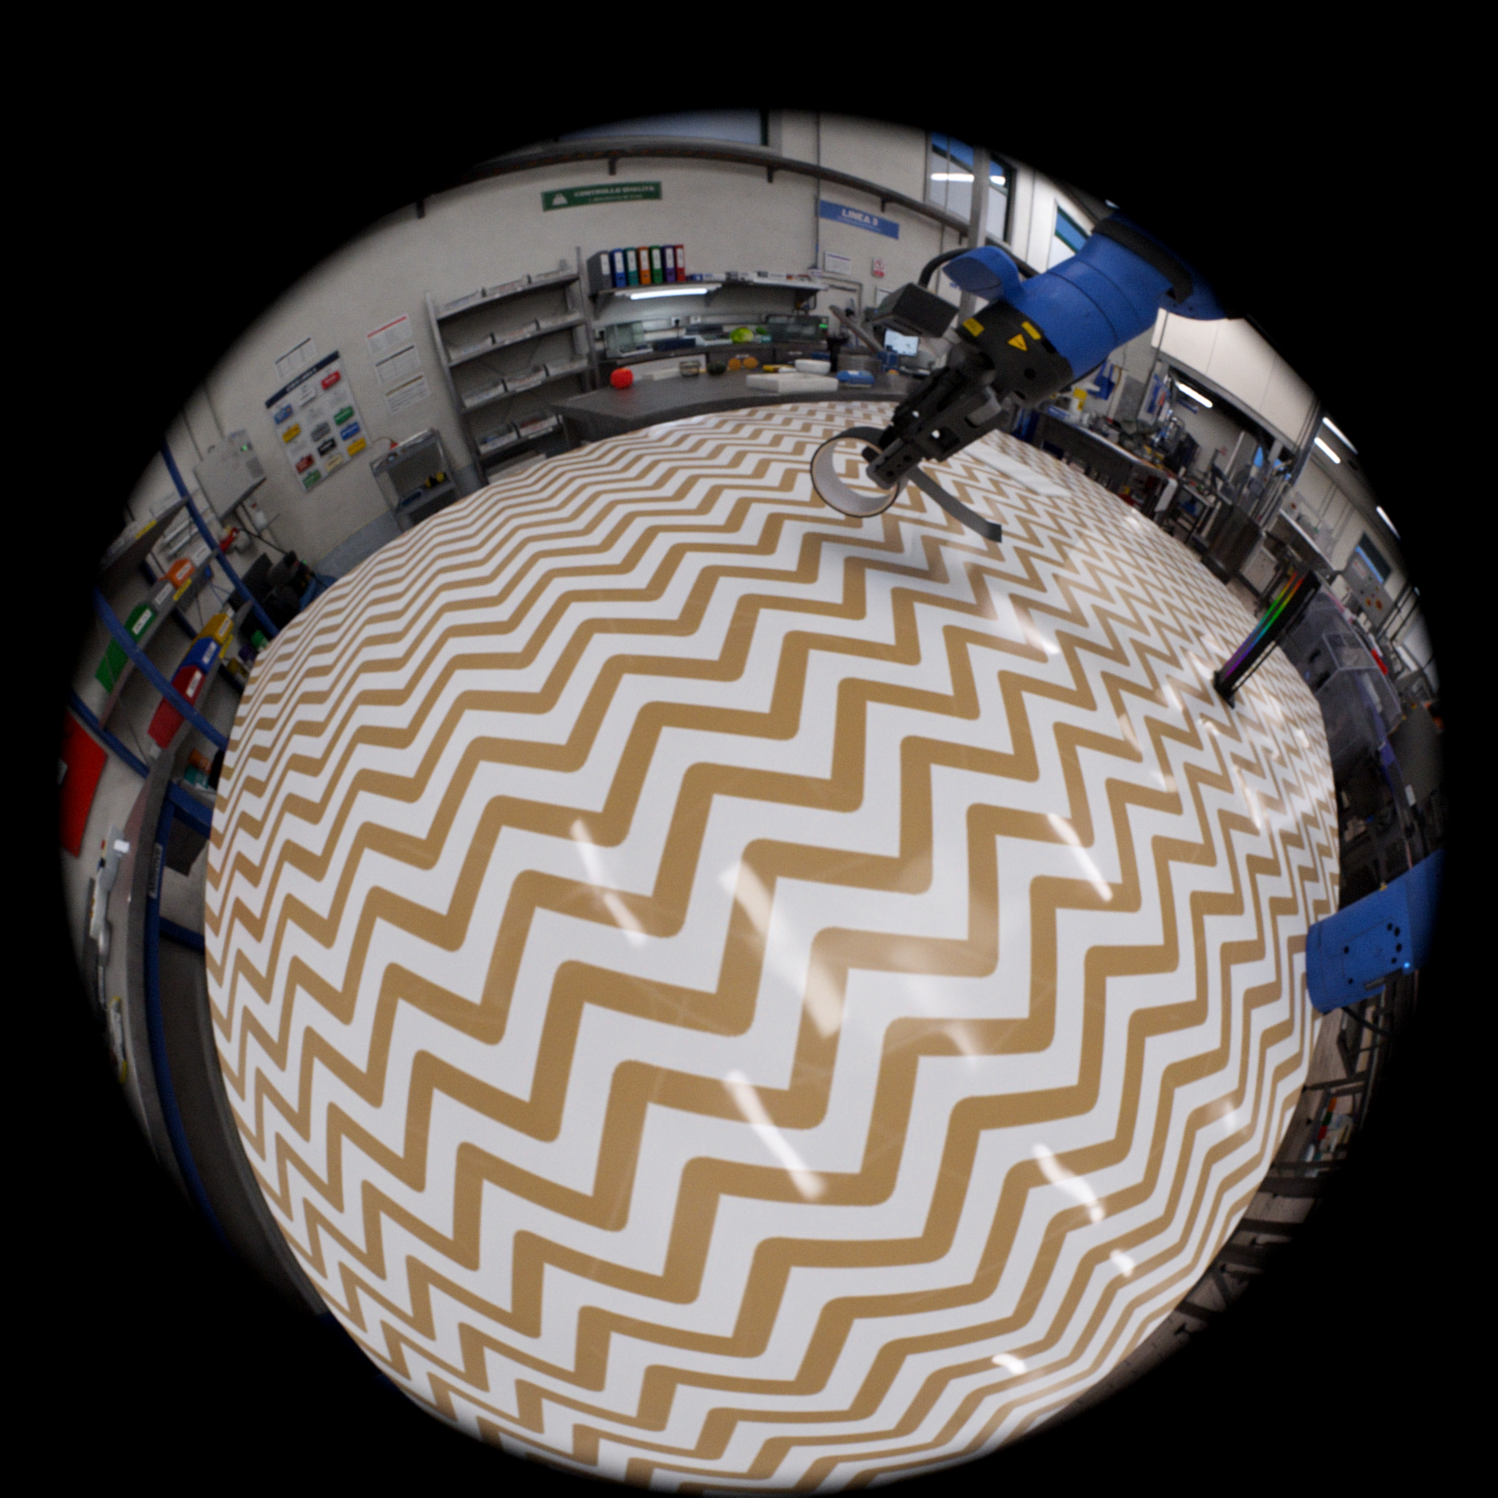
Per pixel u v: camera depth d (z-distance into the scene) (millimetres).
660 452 483
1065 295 64
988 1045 159
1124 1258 74
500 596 316
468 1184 122
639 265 1021
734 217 884
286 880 191
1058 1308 68
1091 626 300
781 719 242
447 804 220
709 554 326
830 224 1023
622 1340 82
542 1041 163
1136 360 2485
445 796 222
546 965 180
